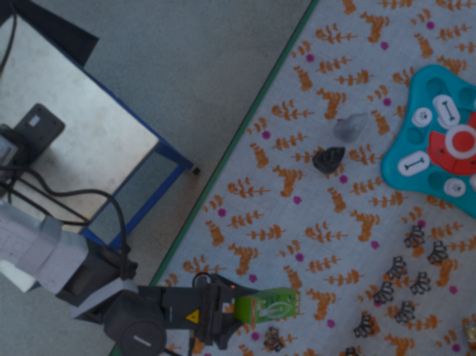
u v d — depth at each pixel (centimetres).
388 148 88.2
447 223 87.8
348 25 88.9
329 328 87.2
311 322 87.3
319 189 88.0
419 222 87.8
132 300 55.8
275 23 164.8
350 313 87.3
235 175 88.1
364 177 88.1
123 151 89.3
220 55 164.5
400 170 85.0
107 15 164.9
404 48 88.8
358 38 88.8
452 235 87.7
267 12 165.0
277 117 88.4
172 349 87.1
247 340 87.2
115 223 162.8
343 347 87.1
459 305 87.4
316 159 84.3
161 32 164.8
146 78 164.3
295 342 87.2
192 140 163.6
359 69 88.7
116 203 56.8
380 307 87.3
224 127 163.8
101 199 89.1
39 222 55.3
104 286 56.3
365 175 88.1
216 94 164.1
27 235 51.5
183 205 163.0
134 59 164.5
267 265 87.6
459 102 85.7
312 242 87.7
